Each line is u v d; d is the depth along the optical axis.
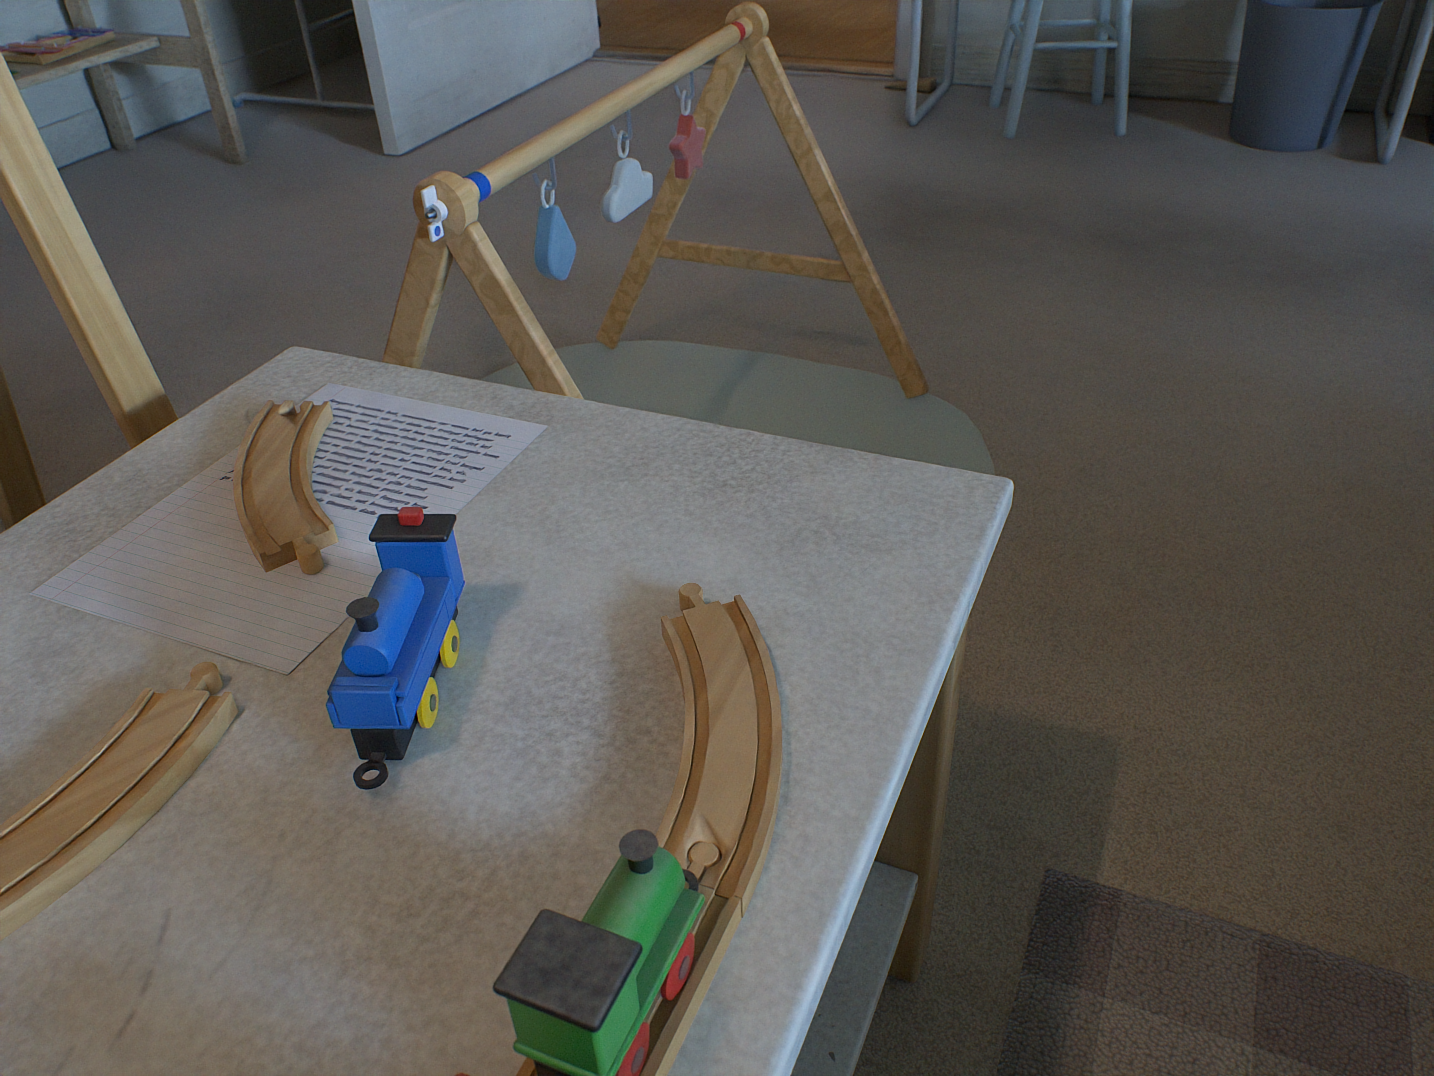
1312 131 2.253
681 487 0.634
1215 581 1.206
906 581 0.558
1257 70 2.236
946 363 1.625
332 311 1.859
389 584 0.475
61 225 0.719
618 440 0.678
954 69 2.769
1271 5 2.159
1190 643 1.130
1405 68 2.415
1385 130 2.302
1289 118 2.243
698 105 1.399
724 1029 0.373
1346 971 0.834
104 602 0.571
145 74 2.712
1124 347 1.642
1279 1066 0.780
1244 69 2.271
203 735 0.479
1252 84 2.259
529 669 0.518
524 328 0.904
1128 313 1.730
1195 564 1.231
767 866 0.425
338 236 2.132
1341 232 1.947
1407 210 2.014
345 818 0.452
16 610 0.570
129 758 0.467
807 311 1.784
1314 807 0.960
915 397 1.522
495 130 2.638
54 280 0.723
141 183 2.434
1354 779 0.982
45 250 0.712
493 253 0.886
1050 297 1.787
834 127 2.547
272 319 1.844
